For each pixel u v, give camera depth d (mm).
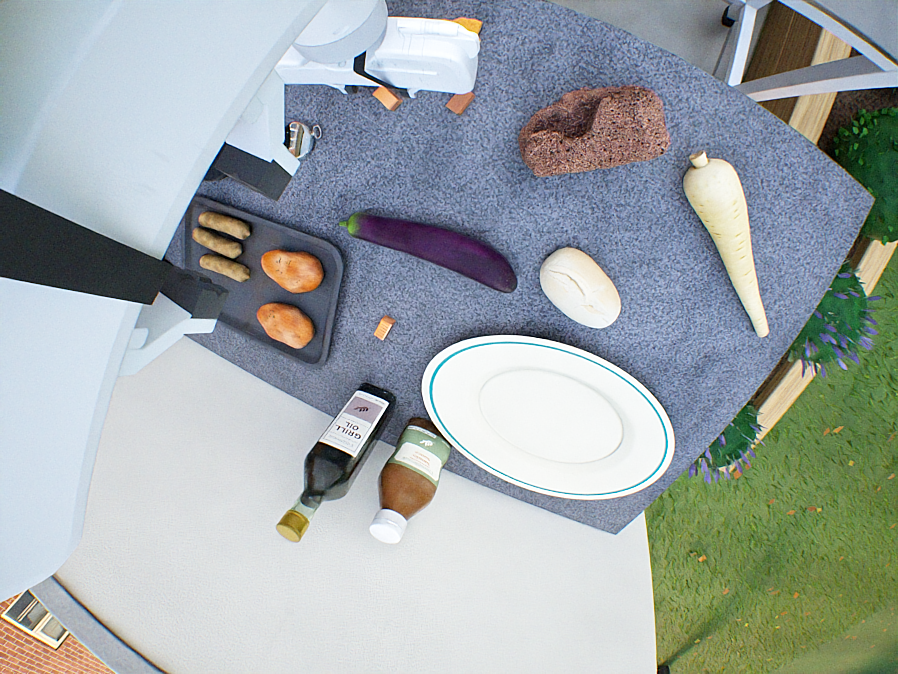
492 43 346
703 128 321
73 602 255
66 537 64
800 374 828
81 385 58
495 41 344
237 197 512
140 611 295
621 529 590
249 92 65
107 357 63
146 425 498
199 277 111
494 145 396
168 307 98
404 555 482
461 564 493
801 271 342
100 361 61
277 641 334
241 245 536
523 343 462
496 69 358
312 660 329
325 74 302
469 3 330
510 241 439
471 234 448
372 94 403
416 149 421
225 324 603
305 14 63
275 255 503
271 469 527
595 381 464
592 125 313
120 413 492
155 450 472
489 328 495
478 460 565
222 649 303
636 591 508
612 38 309
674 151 342
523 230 429
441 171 425
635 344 448
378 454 619
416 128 410
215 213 513
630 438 491
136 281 61
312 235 489
